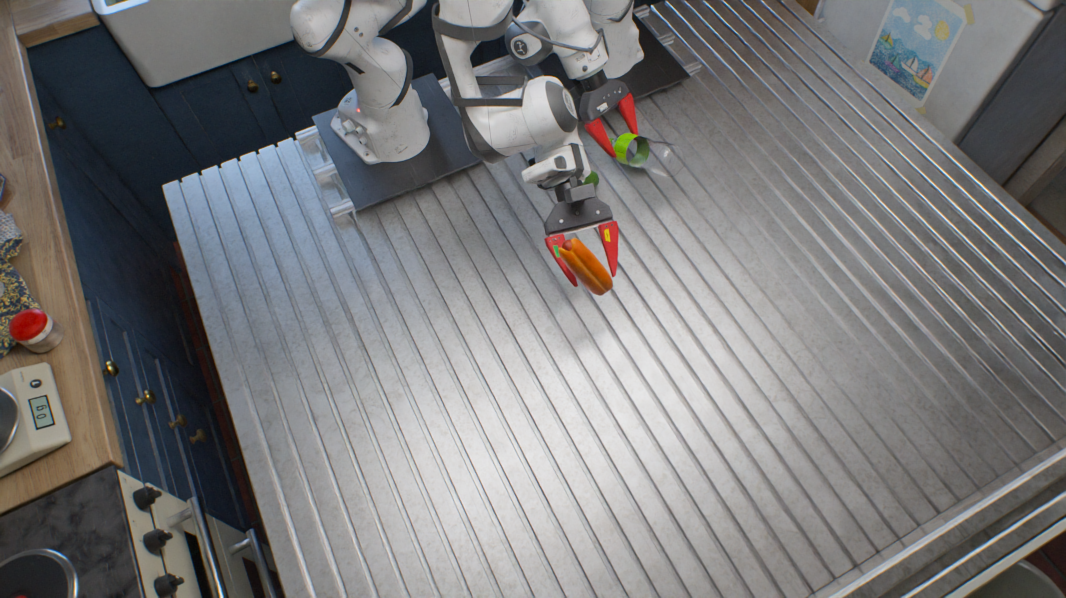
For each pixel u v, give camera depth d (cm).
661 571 107.9
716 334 129.9
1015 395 121.5
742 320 130.0
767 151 150.9
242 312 132.7
